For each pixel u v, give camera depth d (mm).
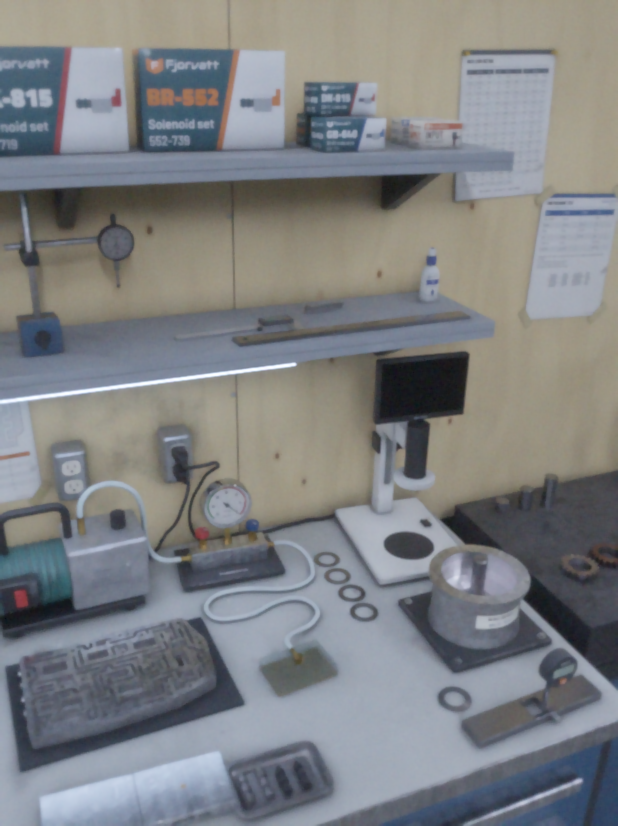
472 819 1143
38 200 1285
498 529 1677
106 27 1224
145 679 1236
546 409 1895
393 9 1383
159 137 1199
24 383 1161
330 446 1696
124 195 1333
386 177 1483
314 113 1263
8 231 1285
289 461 1671
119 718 1167
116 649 1298
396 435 1558
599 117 1633
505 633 1349
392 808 1081
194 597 1480
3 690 1250
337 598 1484
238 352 1274
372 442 1681
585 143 1645
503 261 1681
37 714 1170
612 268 1804
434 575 1368
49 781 1092
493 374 1791
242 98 1218
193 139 1217
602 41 1566
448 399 1486
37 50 1097
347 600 1476
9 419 1405
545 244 1703
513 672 1308
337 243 1518
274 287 1504
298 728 1191
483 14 1450
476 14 1445
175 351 1266
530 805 1178
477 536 1698
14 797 1066
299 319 1433
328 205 1481
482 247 1647
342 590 1503
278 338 1314
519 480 1953
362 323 1398
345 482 1749
